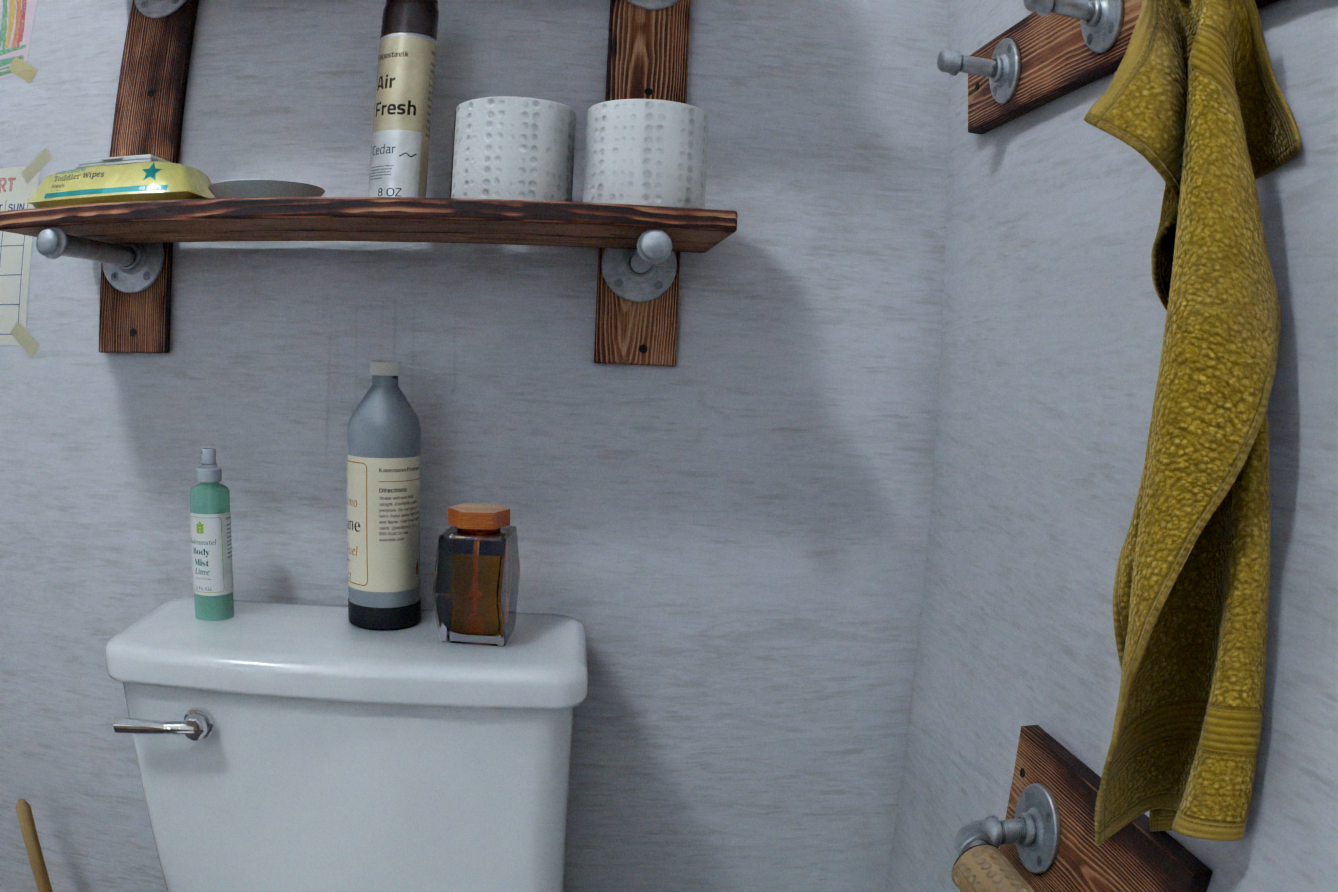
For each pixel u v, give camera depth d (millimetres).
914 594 1100
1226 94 448
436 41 898
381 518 914
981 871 659
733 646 1087
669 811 1105
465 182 854
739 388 1053
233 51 957
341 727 841
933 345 1067
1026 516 846
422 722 847
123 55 926
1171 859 541
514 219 803
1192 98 457
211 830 846
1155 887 553
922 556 1095
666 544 1066
